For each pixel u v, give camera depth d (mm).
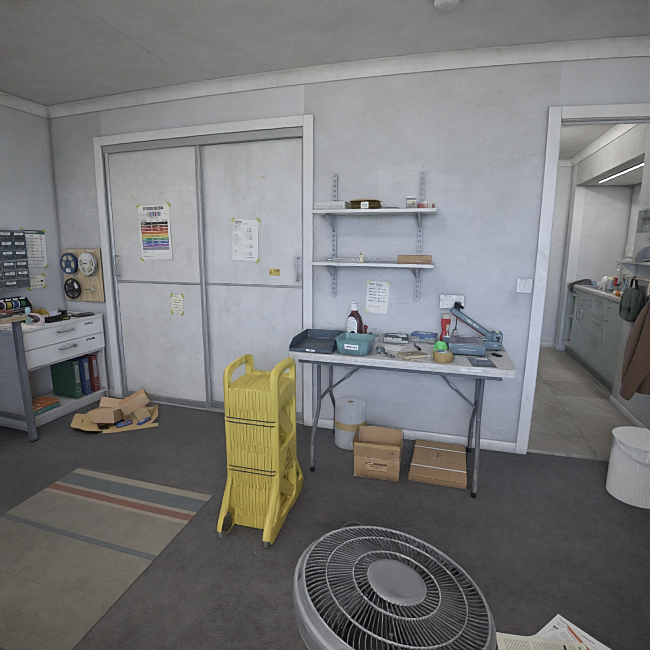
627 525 1910
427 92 2401
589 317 4299
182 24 1993
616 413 3255
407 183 2533
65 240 3408
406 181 2533
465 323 2371
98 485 2224
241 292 3077
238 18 1947
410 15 1909
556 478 2333
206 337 3193
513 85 2263
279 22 1987
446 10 1856
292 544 1813
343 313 2811
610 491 2167
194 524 1934
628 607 1451
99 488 2197
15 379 2792
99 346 3396
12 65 2384
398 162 2525
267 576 1629
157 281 3233
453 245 2523
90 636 1336
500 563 1695
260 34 2106
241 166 2892
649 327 2676
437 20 1946
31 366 2812
